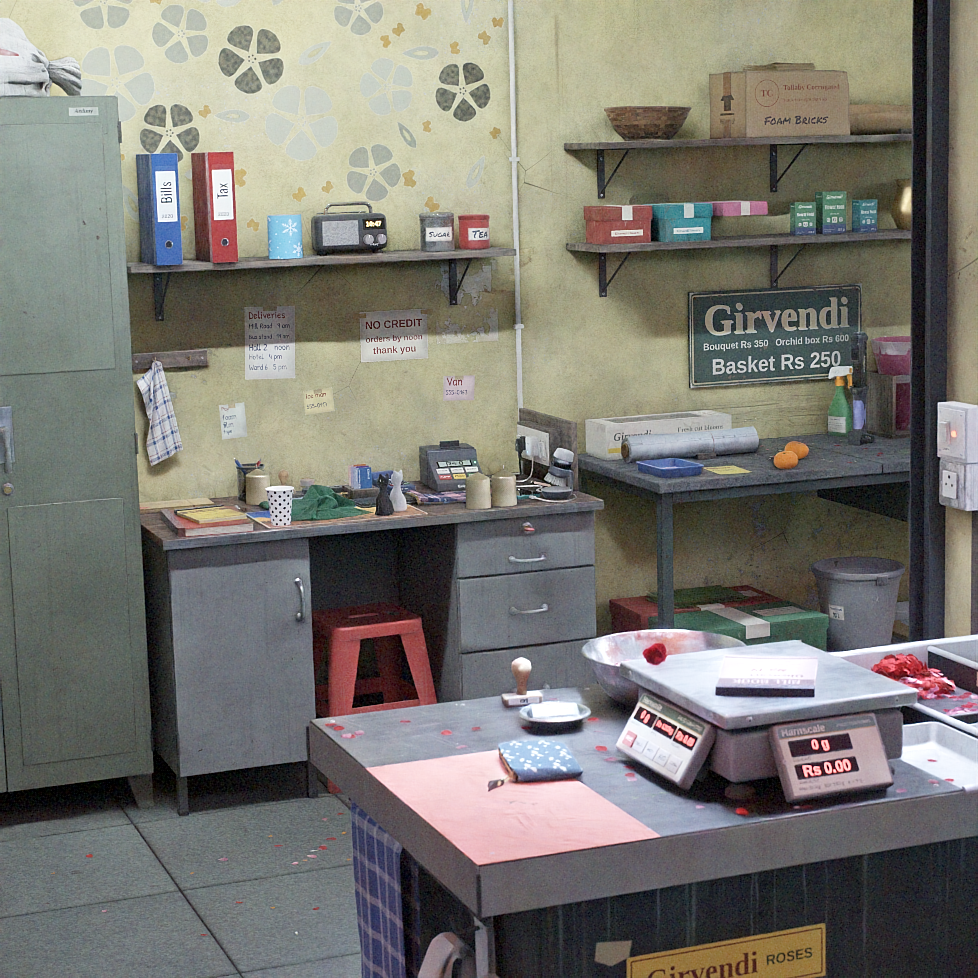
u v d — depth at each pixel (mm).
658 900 2789
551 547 5863
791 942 2869
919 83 4220
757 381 6665
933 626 4333
